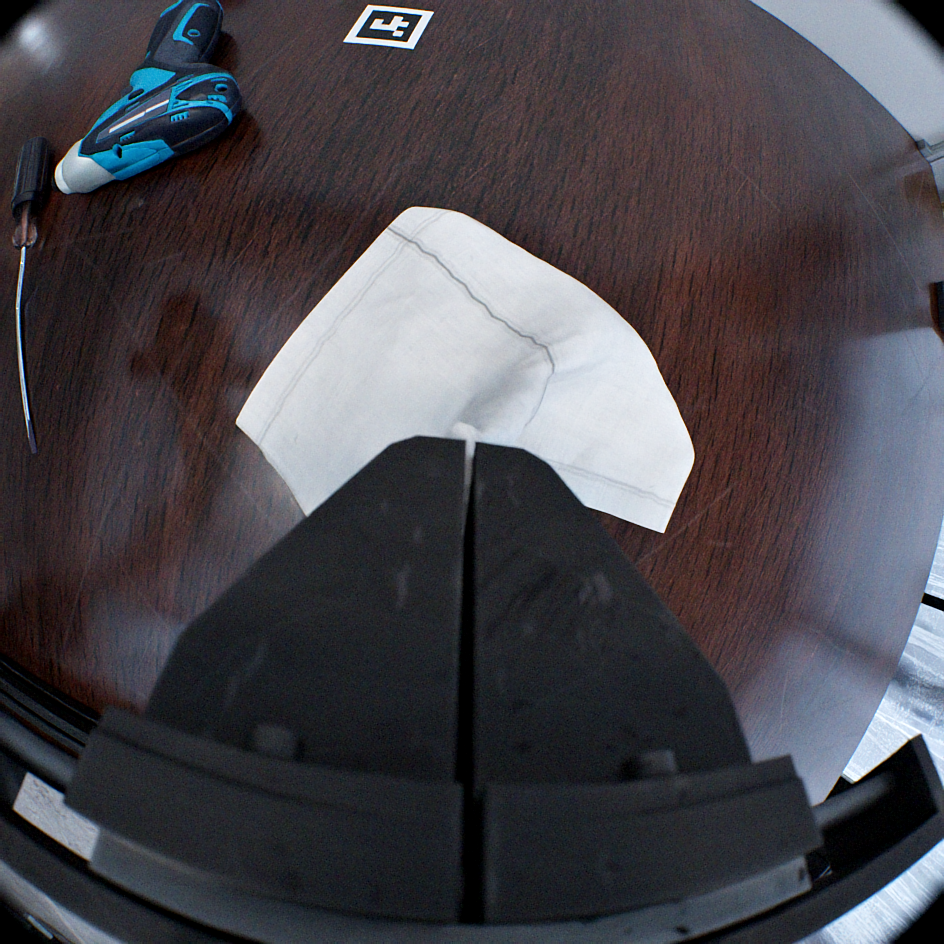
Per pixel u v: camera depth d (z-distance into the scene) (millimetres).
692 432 256
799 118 246
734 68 236
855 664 301
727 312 252
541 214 235
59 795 958
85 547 223
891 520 289
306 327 226
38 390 209
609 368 224
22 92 162
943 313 274
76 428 216
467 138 226
